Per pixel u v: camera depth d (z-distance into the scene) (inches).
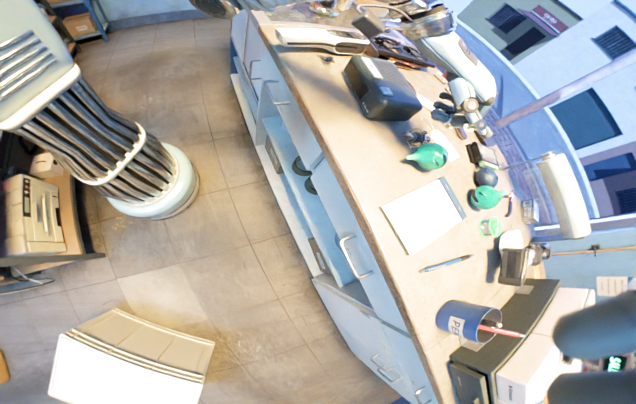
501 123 96.82
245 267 40.42
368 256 14.67
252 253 41.79
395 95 12.28
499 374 6.91
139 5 38.15
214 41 55.47
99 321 20.99
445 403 9.19
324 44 14.08
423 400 13.89
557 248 40.62
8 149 19.81
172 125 43.55
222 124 47.87
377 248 11.75
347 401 34.69
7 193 13.98
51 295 22.19
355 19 4.81
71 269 26.44
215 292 36.78
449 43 6.04
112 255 31.43
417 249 11.80
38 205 18.45
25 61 4.28
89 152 14.00
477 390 7.40
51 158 22.24
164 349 23.15
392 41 17.85
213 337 33.16
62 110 8.89
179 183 32.57
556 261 40.99
